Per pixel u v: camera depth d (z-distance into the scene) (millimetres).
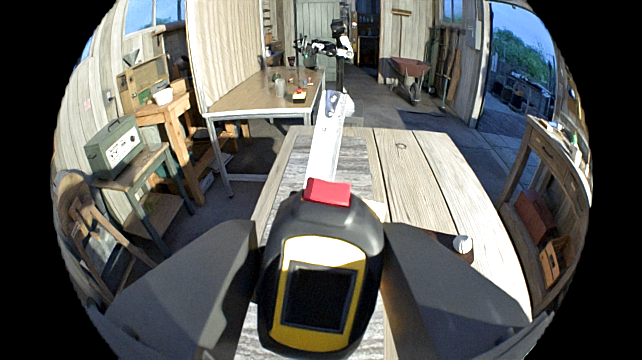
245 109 1316
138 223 1287
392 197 514
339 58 1704
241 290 71
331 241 77
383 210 95
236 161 2204
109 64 935
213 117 1356
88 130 888
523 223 1154
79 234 530
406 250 75
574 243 700
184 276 57
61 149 569
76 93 629
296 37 4016
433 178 566
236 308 64
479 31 2029
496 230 409
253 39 2032
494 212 453
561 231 971
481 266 346
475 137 2601
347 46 1497
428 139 736
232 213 1645
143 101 1307
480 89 2465
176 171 1400
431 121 2933
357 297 72
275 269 76
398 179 566
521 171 1172
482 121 3084
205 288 54
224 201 1749
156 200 1486
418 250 75
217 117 1356
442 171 589
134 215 1346
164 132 1842
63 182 425
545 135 829
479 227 423
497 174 1952
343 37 1461
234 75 1762
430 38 3707
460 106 3059
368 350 258
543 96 3966
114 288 718
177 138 1336
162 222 1313
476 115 2703
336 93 143
